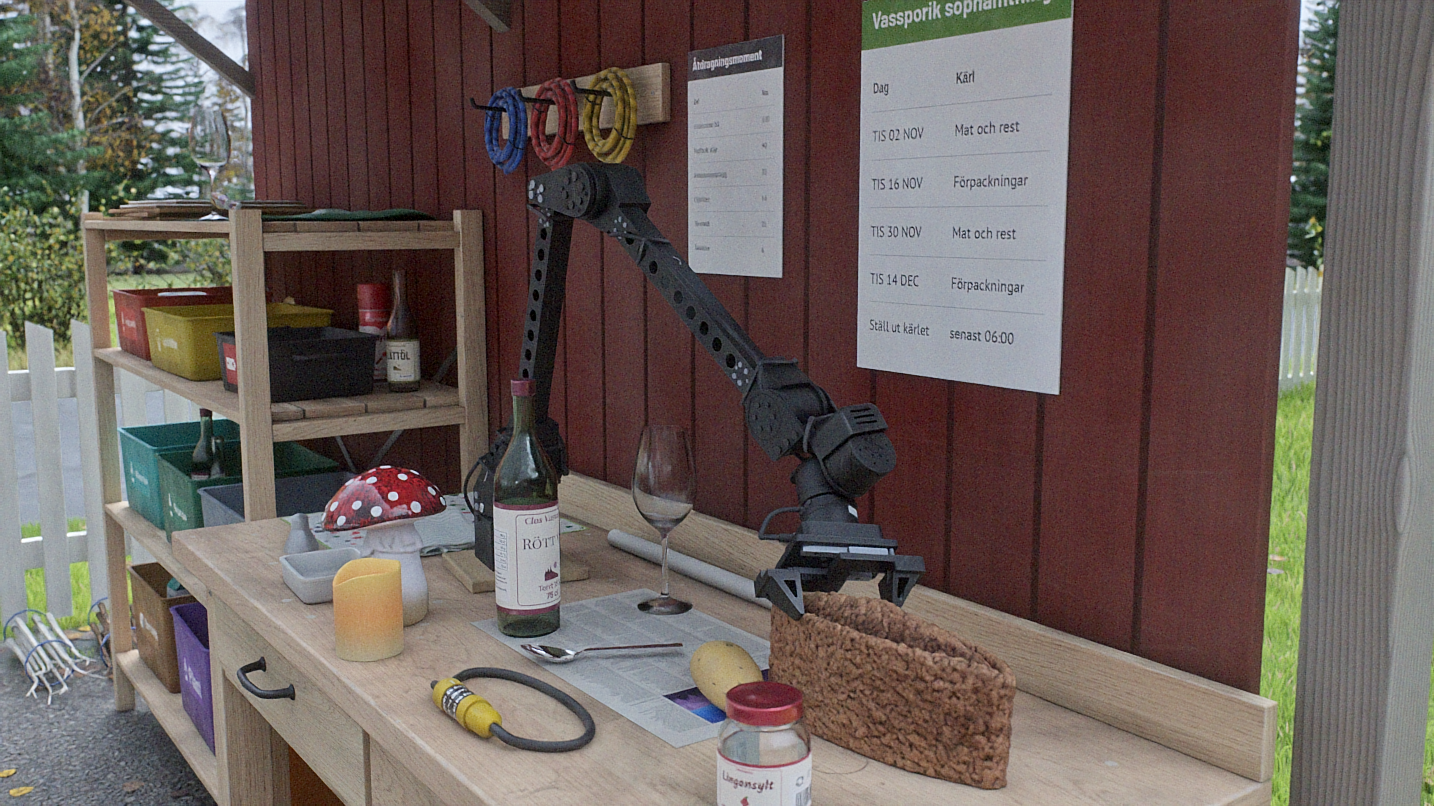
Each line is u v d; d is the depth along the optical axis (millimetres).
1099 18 1200
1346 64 1033
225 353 2394
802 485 1286
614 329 1974
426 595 1549
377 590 1404
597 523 2023
